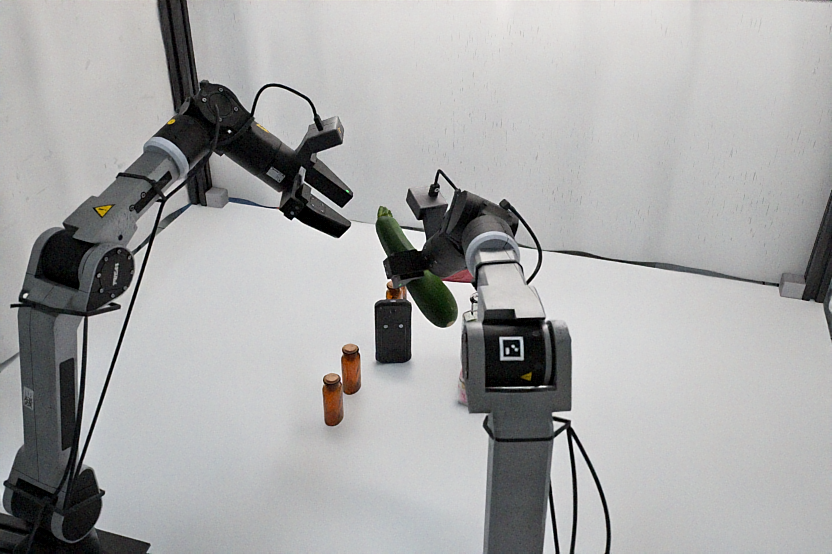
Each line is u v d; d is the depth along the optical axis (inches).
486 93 63.64
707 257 65.87
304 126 70.24
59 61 56.60
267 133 40.60
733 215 63.21
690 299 62.86
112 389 53.46
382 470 47.57
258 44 67.11
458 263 39.29
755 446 49.45
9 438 49.56
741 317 60.88
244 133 39.59
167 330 58.98
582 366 55.84
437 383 54.21
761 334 59.10
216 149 41.08
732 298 63.02
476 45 61.82
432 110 65.88
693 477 47.28
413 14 62.16
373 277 65.18
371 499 45.70
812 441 49.85
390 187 70.53
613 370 55.50
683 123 60.80
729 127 59.93
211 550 42.69
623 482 46.91
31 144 55.22
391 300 53.39
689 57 58.13
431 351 57.13
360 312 61.07
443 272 40.85
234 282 64.42
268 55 67.52
